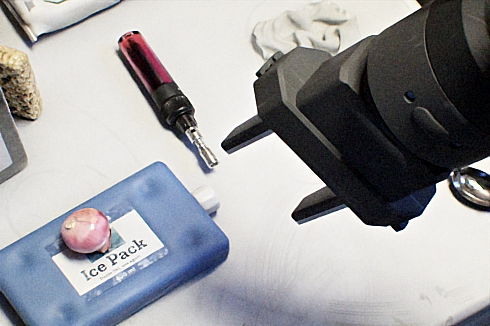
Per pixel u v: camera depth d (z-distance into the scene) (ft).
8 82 2.830
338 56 2.108
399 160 2.050
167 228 2.762
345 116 2.042
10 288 2.691
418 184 2.068
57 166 2.945
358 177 2.117
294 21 3.112
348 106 2.023
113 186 2.817
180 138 2.984
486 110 1.812
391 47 1.918
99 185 2.921
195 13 3.160
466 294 2.795
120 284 2.698
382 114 1.927
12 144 2.801
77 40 3.118
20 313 2.675
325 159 2.123
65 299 2.679
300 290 2.797
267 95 2.114
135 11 3.162
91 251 2.681
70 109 3.021
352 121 2.042
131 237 2.754
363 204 2.154
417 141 1.919
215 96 3.042
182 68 3.080
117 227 2.765
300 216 2.341
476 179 2.922
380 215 2.152
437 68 1.828
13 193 2.909
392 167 2.070
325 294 2.793
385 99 1.915
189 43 3.116
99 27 3.137
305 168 2.947
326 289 2.798
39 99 2.967
